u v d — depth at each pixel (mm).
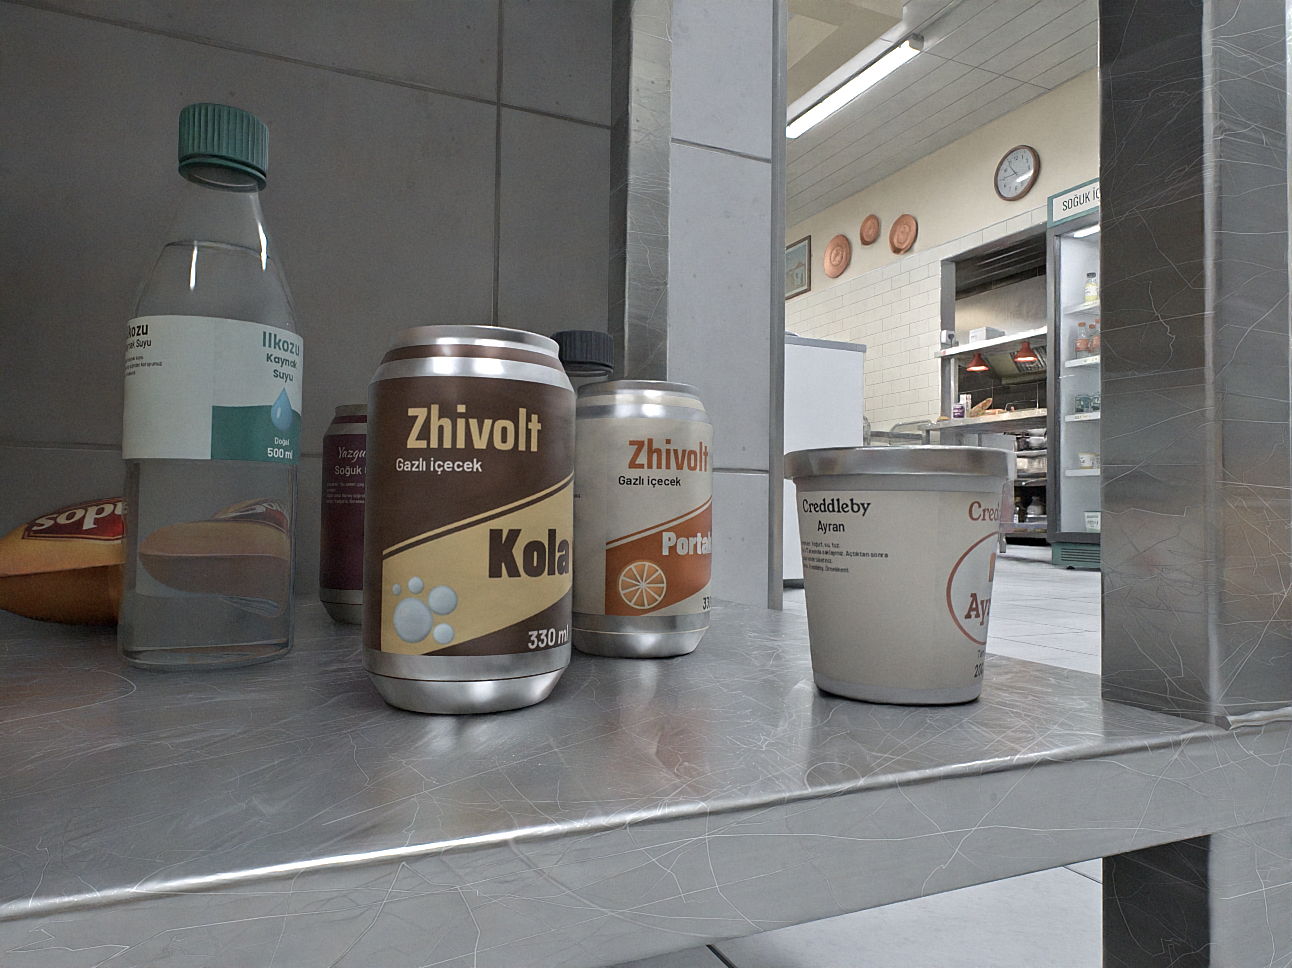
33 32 575
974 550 267
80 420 581
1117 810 225
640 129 675
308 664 326
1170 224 265
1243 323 257
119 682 288
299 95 643
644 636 343
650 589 342
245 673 306
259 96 632
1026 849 211
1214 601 251
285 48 640
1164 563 264
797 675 317
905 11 4428
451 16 692
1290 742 257
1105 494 283
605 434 347
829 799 188
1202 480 254
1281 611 261
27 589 367
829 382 2987
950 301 6061
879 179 6653
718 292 788
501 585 245
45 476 572
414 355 250
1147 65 273
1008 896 583
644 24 679
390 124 670
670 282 768
